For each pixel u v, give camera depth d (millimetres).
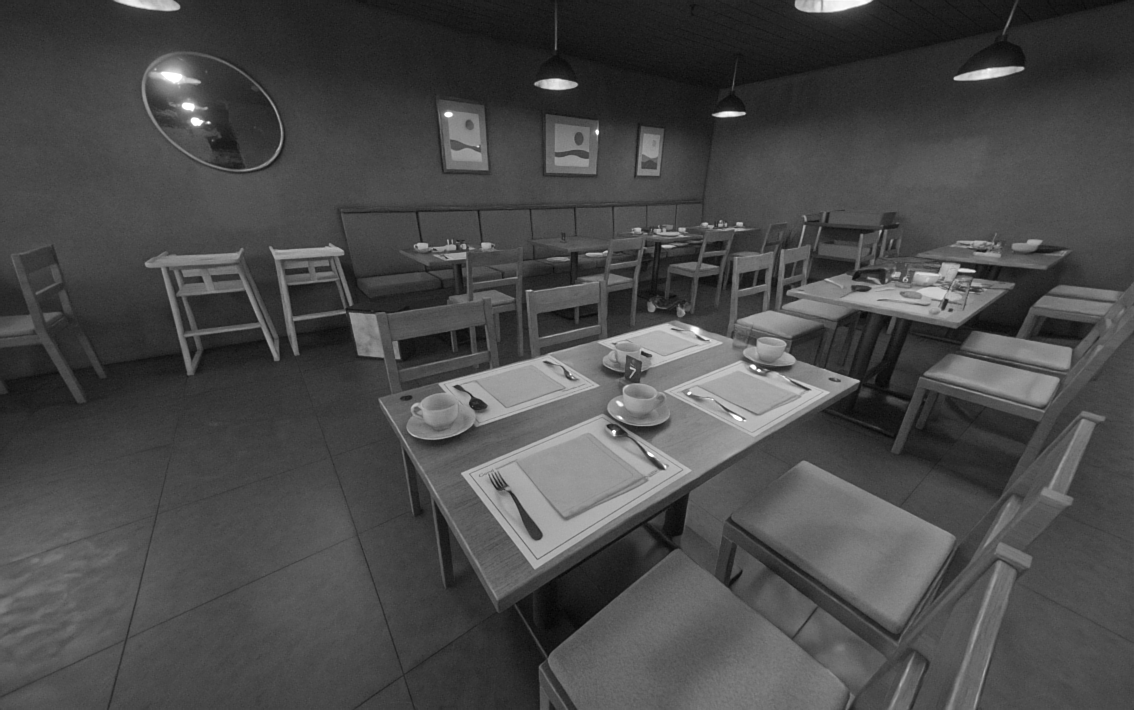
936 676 450
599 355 1372
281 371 2919
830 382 1208
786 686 731
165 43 2699
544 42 3916
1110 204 3516
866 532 1050
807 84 4943
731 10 3197
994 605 466
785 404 1081
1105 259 3591
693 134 5764
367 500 1759
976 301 2064
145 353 3092
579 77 4448
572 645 782
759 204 5678
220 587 1399
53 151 2584
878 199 4644
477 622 1284
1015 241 3938
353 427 2271
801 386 1170
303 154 3253
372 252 3650
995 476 1985
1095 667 1236
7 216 2567
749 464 2016
